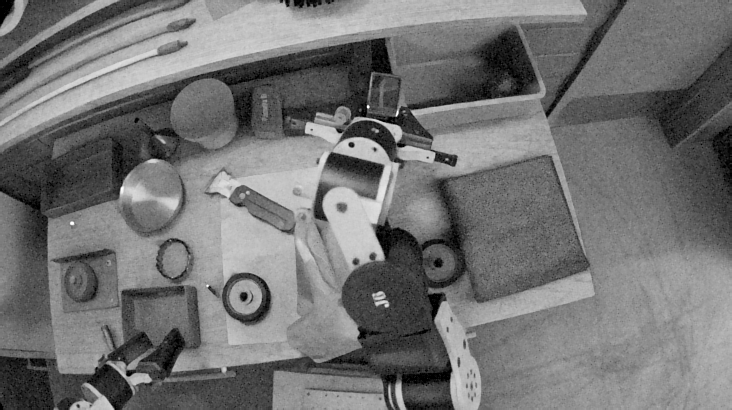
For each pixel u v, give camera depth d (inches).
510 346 59.19
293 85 30.06
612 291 60.76
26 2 13.35
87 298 25.34
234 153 28.82
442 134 28.96
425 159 17.20
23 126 18.22
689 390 55.79
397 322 13.59
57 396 56.44
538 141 28.80
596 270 61.63
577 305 60.40
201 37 18.97
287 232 27.13
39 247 40.65
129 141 29.27
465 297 26.29
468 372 15.57
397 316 13.51
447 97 29.54
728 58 43.50
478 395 16.09
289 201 27.85
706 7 34.23
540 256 26.25
